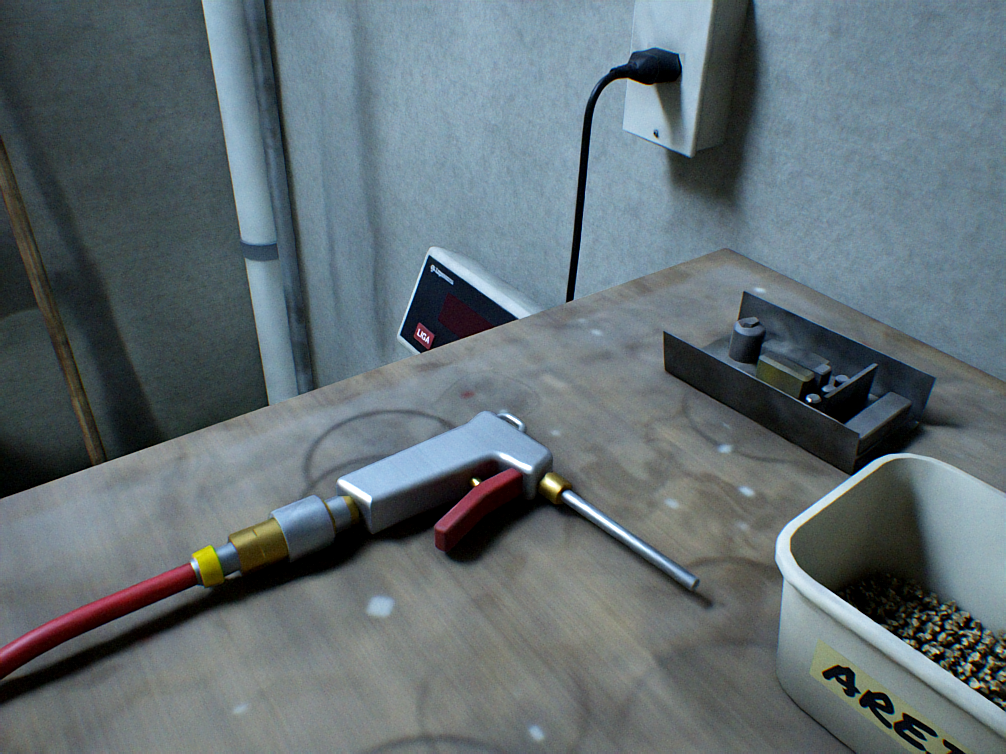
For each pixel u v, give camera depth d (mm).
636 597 364
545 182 830
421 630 348
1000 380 508
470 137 916
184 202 1394
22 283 1306
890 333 552
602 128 738
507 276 942
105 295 1390
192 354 1533
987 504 322
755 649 343
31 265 1193
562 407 478
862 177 548
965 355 528
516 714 316
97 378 1449
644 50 600
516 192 876
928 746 270
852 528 335
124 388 1487
